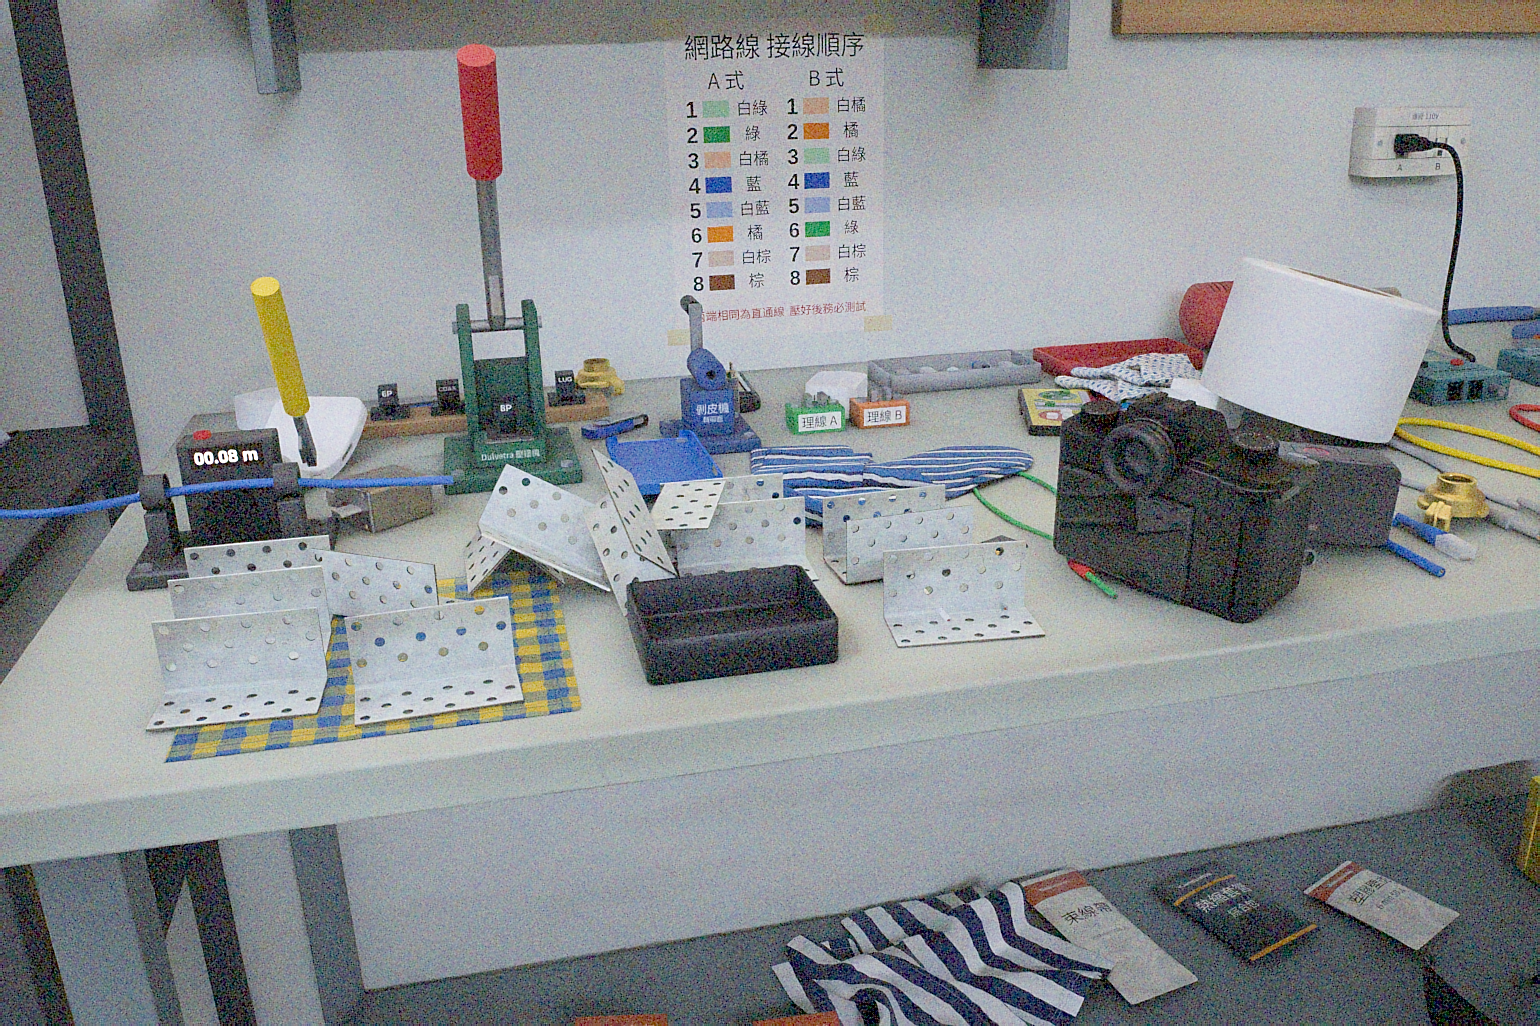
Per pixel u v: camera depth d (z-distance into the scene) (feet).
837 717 2.065
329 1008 4.434
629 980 4.604
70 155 3.452
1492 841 5.251
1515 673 5.473
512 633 2.321
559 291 4.011
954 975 4.550
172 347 3.798
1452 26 4.335
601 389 4.018
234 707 2.059
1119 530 2.395
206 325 3.801
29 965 2.586
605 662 2.209
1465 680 5.417
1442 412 3.568
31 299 3.664
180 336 3.794
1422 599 2.373
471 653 2.152
